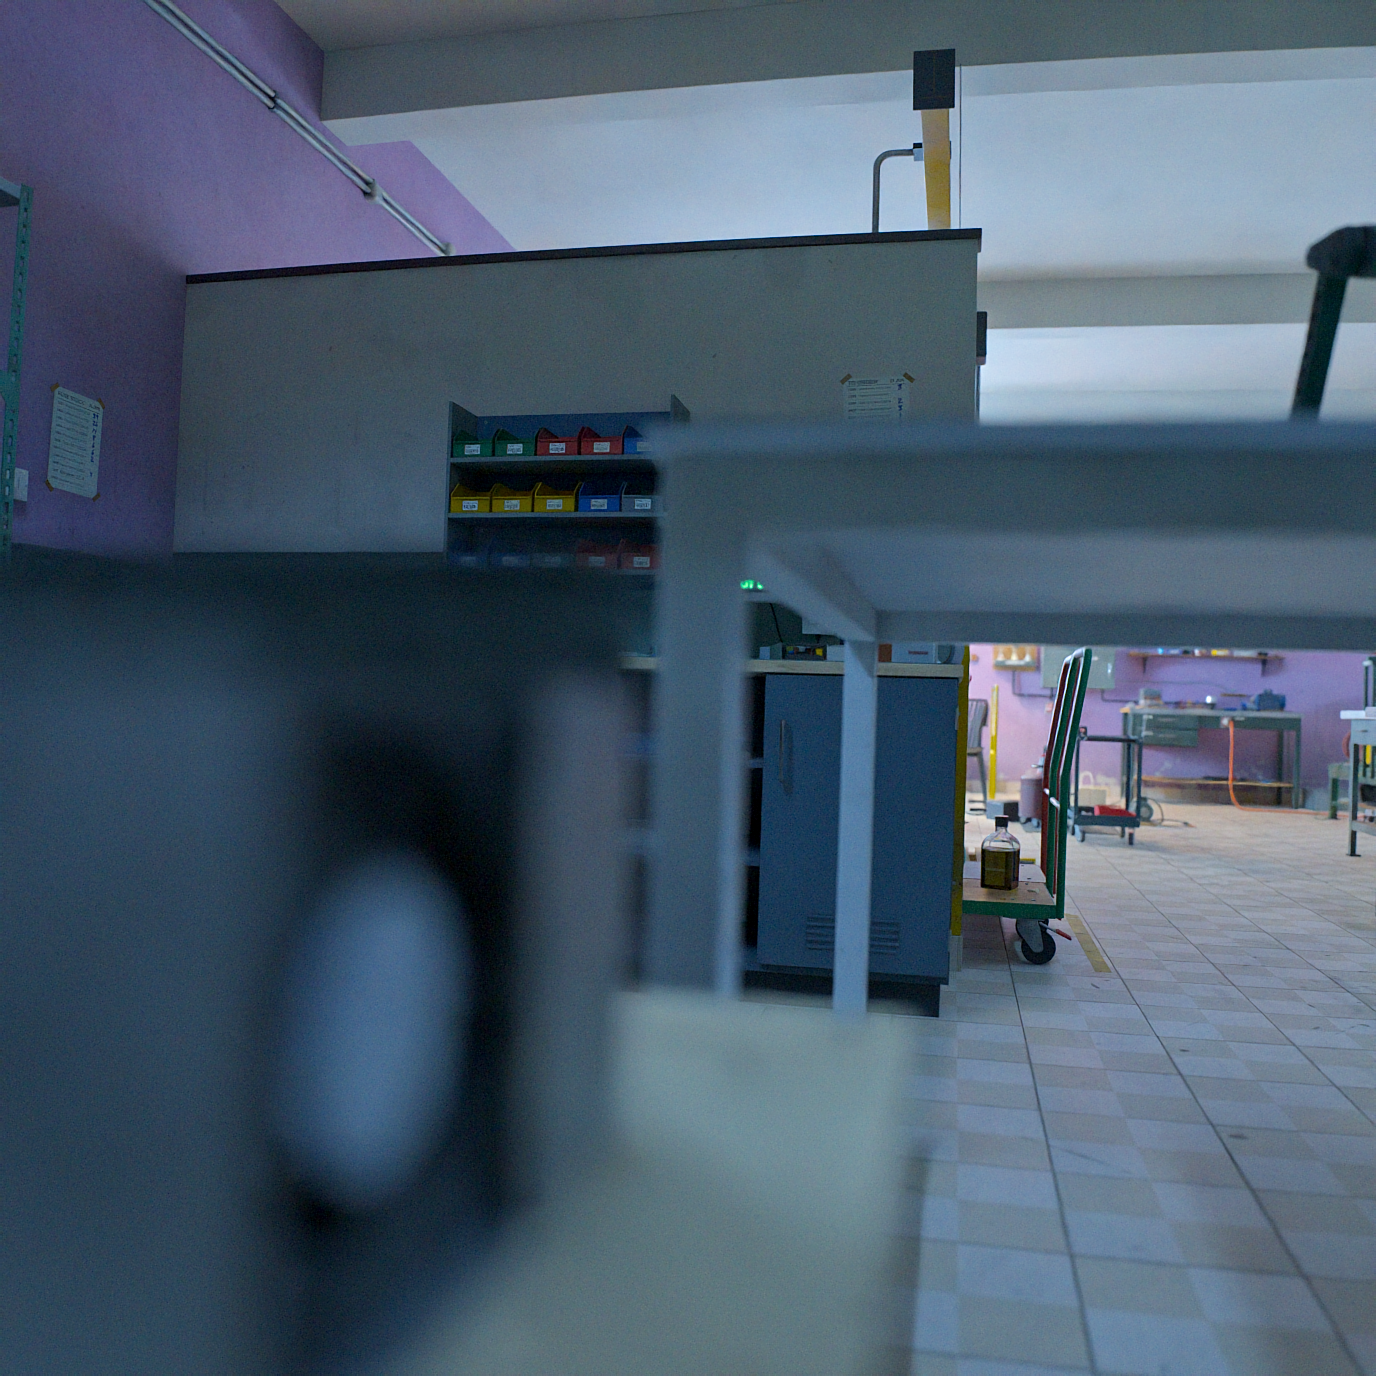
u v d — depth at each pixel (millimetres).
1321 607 1619
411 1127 259
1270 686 10271
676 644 761
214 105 4071
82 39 3420
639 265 3623
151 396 3822
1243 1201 1781
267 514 3885
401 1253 234
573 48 4522
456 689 279
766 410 3526
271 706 176
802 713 2876
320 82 4748
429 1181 249
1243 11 3982
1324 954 3704
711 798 753
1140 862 5955
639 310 3620
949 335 3413
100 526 3610
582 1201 288
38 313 3317
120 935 129
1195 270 6836
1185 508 693
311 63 4674
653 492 3576
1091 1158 1956
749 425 743
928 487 727
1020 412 9692
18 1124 114
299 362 3873
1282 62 4033
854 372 3471
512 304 3712
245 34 4225
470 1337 223
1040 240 6513
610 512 3416
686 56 4421
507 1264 249
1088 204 6008
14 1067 114
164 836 136
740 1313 236
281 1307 219
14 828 113
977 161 5587
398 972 219
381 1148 213
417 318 3783
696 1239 269
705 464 759
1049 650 10498
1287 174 5533
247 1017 154
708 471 759
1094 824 6761
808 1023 459
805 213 6285
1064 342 8323
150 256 3783
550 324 3682
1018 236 6472
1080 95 4919
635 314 3623
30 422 3307
